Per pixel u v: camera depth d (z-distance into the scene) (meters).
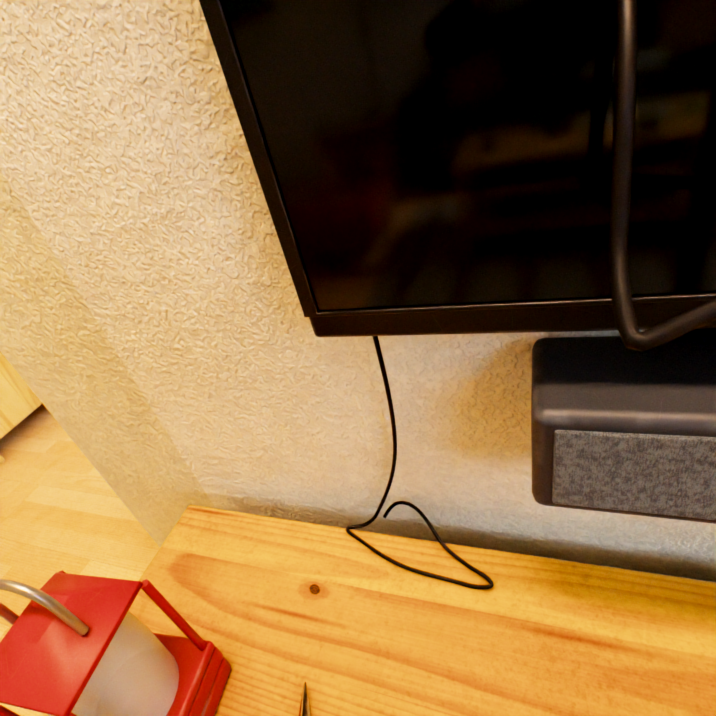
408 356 0.375
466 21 0.172
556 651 0.359
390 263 0.244
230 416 0.501
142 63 0.295
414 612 0.409
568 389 0.261
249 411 0.485
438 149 0.202
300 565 0.474
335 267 0.256
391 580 0.438
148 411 0.547
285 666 0.397
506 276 0.228
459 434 0.411
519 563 0.422
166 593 0.484
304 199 0.236
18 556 1.292
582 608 0.379
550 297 0.228
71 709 0.262
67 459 1.613
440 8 0.172
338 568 0.461
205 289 0.399
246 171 0.319
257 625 0.433
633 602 0.374
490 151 0.196
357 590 0.438
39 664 0.268
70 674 0.270
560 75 0.173
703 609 0.358
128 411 0.562
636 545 0.429
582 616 0.374
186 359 0.465
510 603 0.396
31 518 1.408
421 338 0.360
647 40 0.159
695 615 0.356
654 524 0.405
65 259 0.430
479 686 0.352
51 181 0.378
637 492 0.260
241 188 0.328
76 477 1.519
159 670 0.337
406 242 0.234
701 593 0.367
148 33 0.282
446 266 0.235
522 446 0.396
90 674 0.276
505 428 0.390
